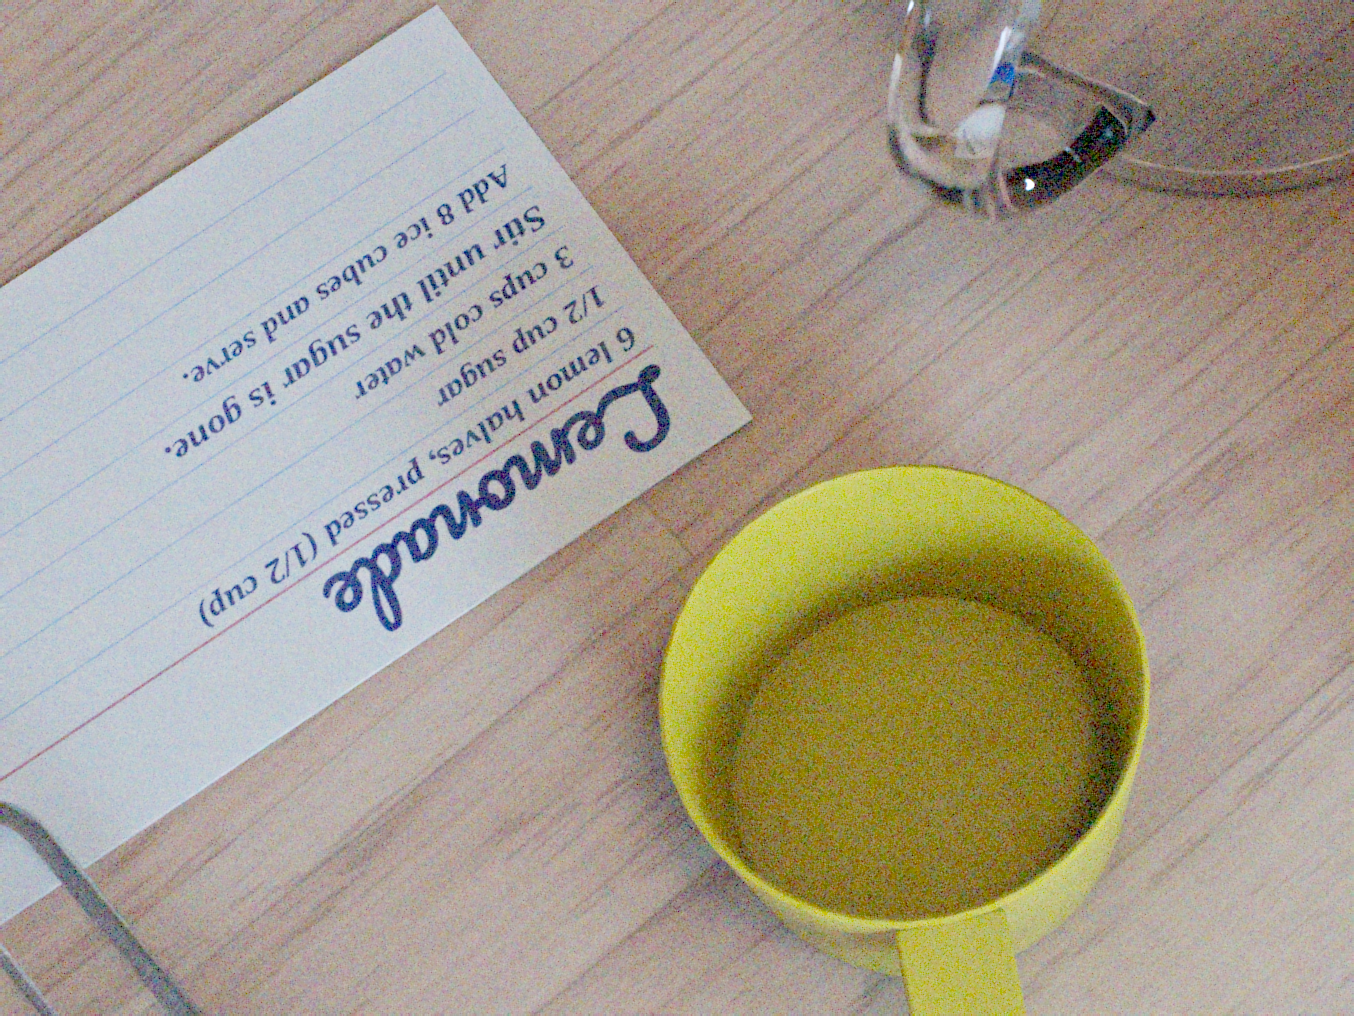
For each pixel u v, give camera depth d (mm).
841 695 520
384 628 539
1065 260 548
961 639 521
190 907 526
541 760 527
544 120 575
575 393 551
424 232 568
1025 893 463
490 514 545
